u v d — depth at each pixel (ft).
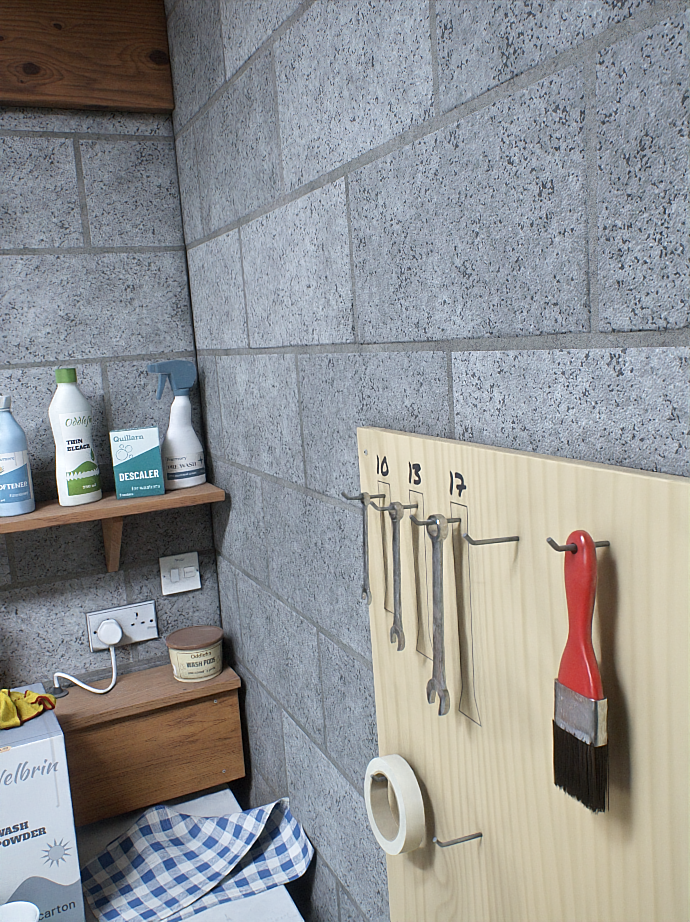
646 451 2.112
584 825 2.432
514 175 2.448
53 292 5.559
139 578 6.011
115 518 5.352
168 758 5.711
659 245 1.989
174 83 5.592
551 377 2.413
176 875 5.053
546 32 2.254
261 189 4.374
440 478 2.926
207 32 4.834
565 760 2.251
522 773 2.693
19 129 5.373
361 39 3.194
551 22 2.232
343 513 3.925
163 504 5.408
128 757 5.592
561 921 2.603
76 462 5.360
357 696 4.059
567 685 2.204
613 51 2.050
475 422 2.801
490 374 2.688
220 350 5.450
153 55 5.554
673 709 2.047
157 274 5.832
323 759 4.616
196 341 5.951
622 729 2.226
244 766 5.961
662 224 1.974
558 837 2.558
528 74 2.349
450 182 2.755
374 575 3.533
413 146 2.938
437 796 3.261
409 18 2.869
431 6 2.743
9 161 5.367
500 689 2.747
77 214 5.571
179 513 6.082
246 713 5.993
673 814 2.096
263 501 5.030
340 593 4.083
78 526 5.789
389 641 3.480
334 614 4.190
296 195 3.967
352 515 3.834
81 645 5.891
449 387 2.935
